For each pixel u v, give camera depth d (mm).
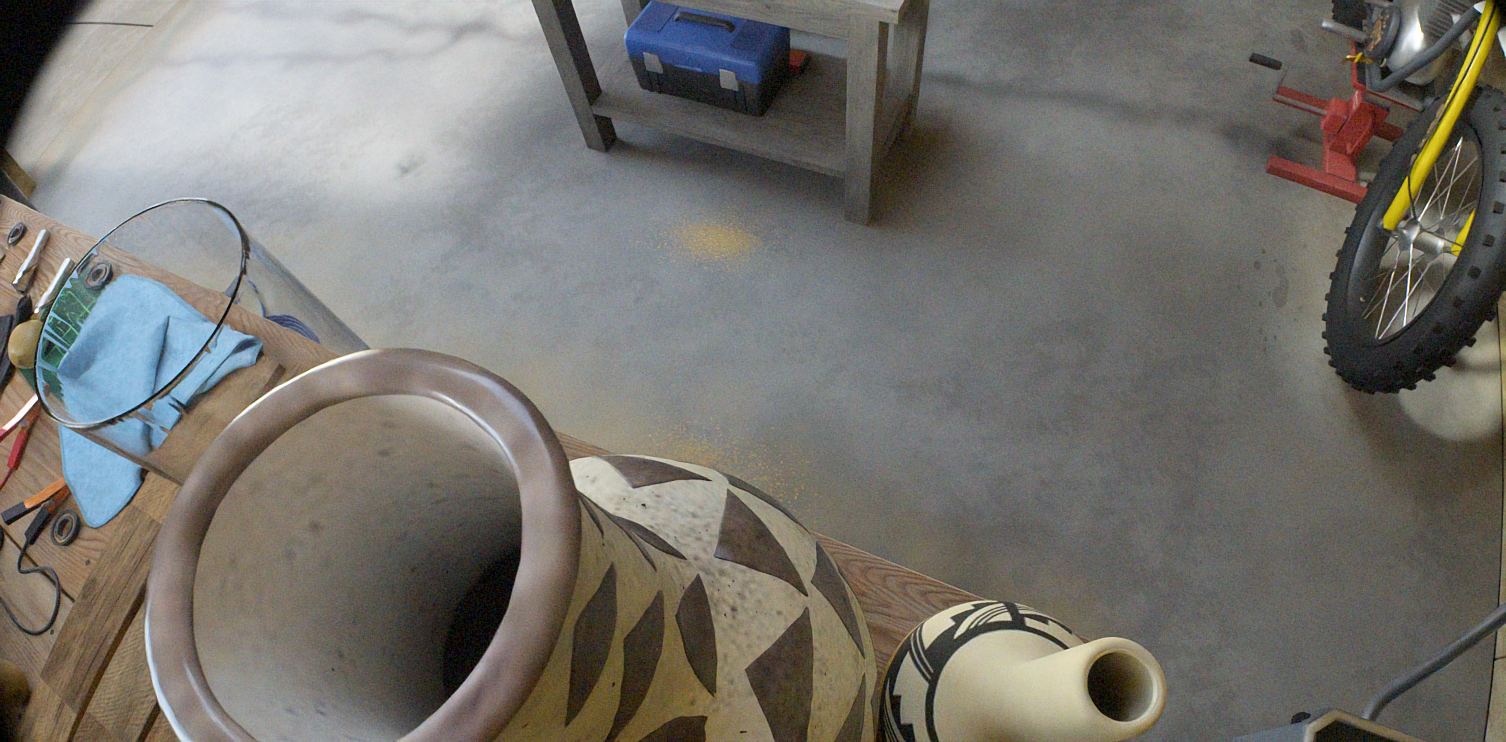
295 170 1990
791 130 1685
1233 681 1274
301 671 152
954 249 1709
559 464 133
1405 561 1335
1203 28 1998
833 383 1582
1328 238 1664
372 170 1958
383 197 1909
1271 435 1466
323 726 140
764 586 276
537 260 1776
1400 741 812
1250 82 1897
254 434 138
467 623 391
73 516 553
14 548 552
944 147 1844
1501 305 1542
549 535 126
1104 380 1543
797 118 1700
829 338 1630
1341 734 867
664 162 1883
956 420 1527
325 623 168
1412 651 1263
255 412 140
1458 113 1068
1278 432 1468
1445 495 1382
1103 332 1592
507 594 418
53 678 490
